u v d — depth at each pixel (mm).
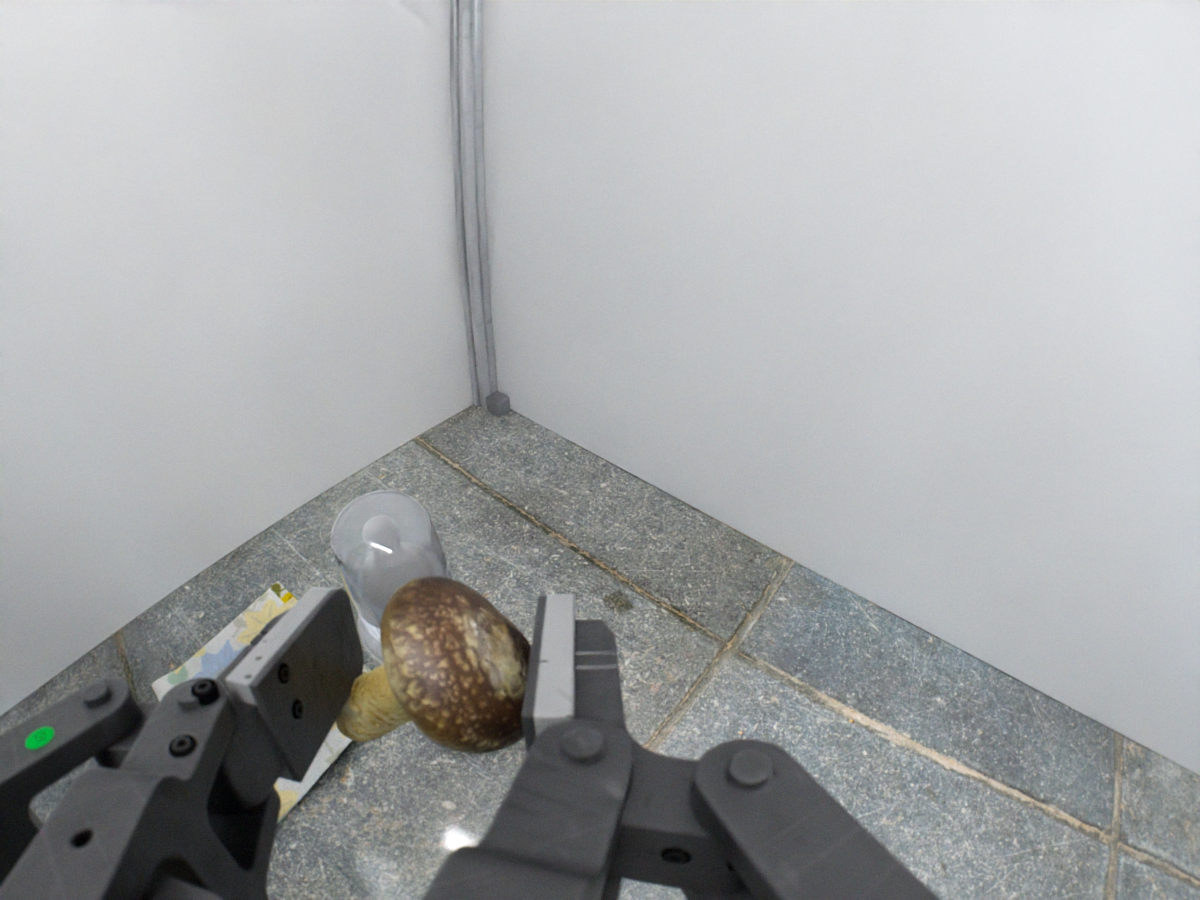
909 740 250
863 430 290
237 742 51
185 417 285
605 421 445
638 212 320
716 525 409
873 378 270
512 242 411
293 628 74
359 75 273
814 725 268
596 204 338
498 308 466
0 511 172
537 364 468
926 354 241
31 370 173
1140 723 193
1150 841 139
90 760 183
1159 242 120
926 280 221
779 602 347
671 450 410
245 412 328
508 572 366
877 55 173
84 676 230
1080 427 188
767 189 256
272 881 168
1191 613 155
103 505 243
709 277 312
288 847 187
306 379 364
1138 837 145
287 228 295
